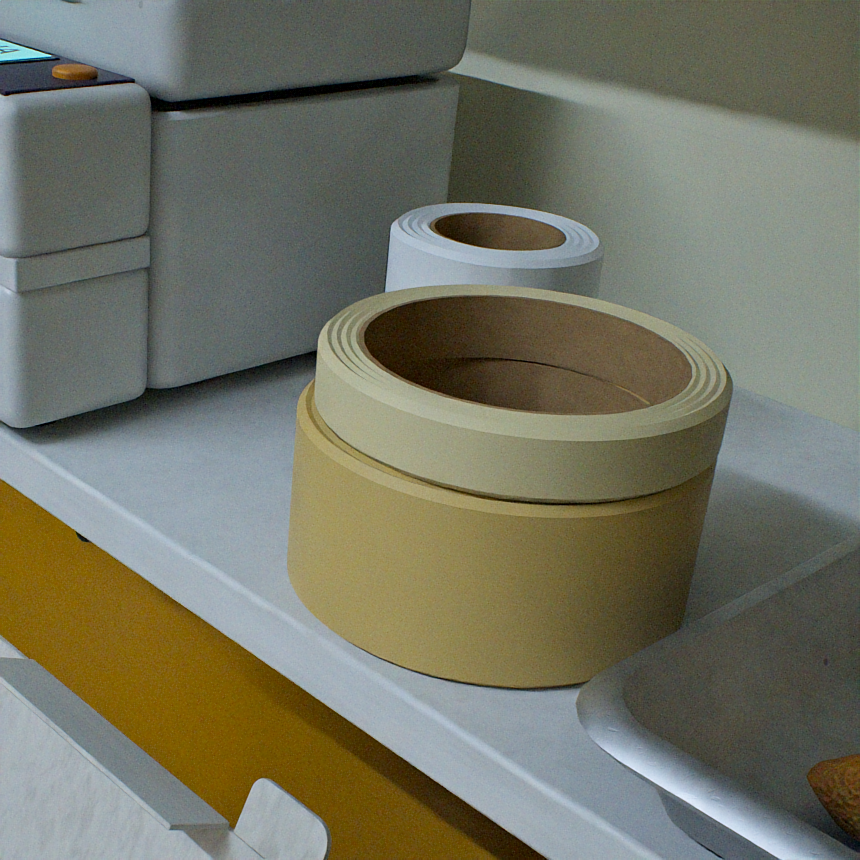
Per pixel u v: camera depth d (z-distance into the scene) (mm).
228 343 471
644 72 513
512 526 311
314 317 493
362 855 766
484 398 396
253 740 818
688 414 315
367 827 756
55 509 429
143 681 896
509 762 307
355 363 332
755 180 491
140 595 872
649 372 365
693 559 346
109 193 417
